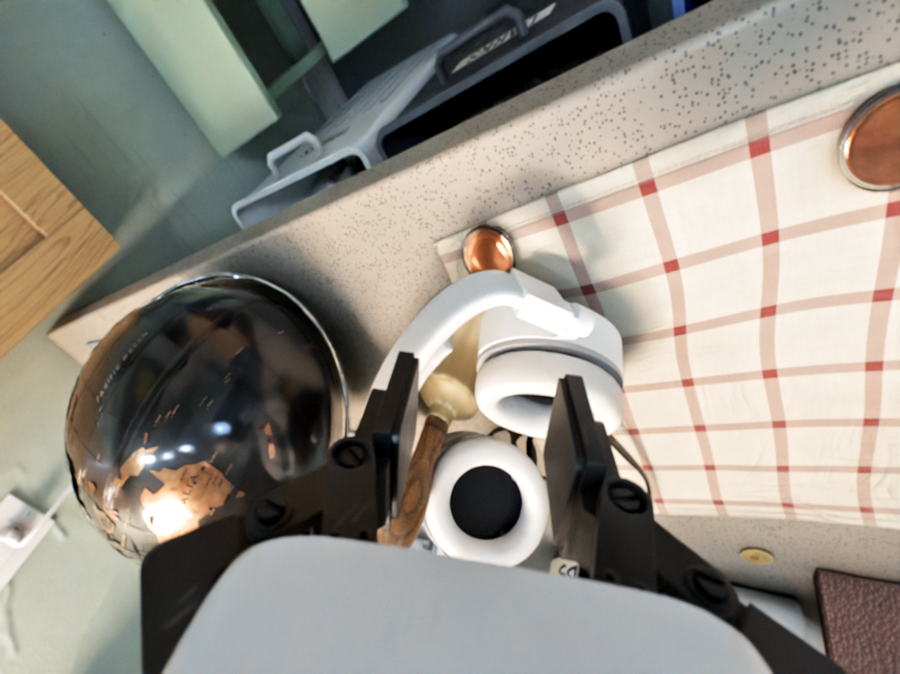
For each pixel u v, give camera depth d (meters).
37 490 0.650
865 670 0.330
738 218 0.215
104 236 0.622
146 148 0.816
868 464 0.286
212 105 0.802
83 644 0.679
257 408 0.289
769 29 0.168
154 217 0.817
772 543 0.379
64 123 0.716
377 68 1.172
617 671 0.067
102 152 0.757
